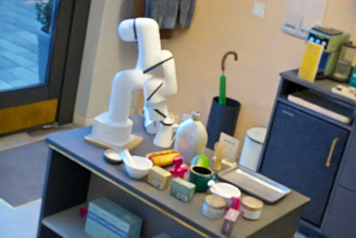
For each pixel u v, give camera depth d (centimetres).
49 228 279.6
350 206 369.4
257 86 449.1
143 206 272.3
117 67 483.0
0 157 412.0
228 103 457.9
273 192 254.3
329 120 368.7
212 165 267.3
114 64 479.1
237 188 251.3
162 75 497.9
